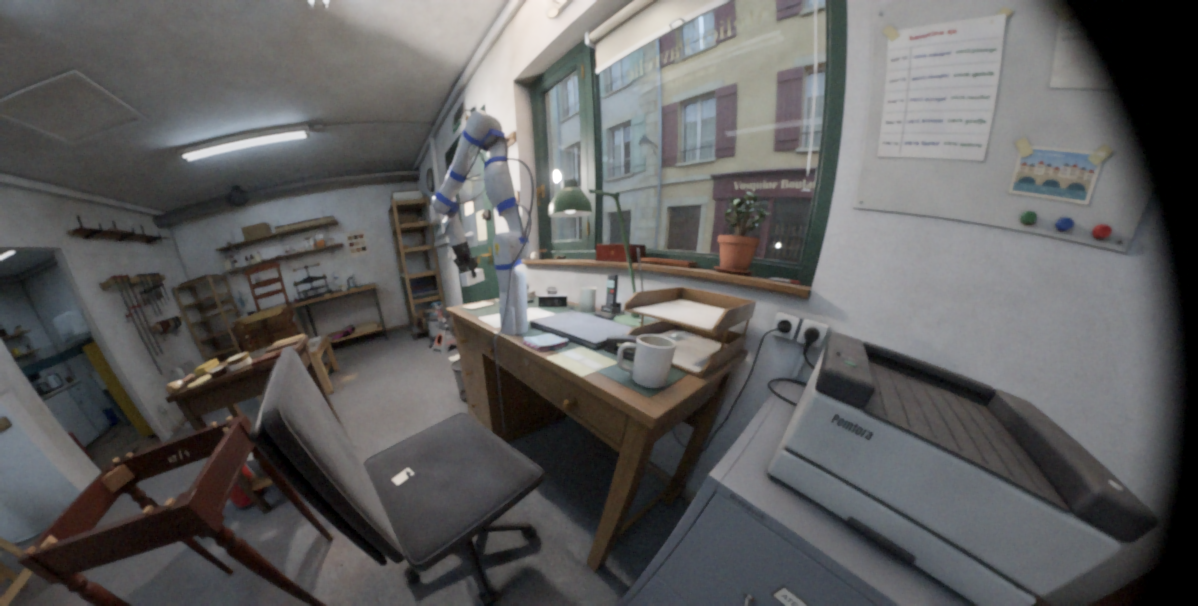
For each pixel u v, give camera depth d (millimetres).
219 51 521
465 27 888
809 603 199
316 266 3146
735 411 740
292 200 2594
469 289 2679
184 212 1754
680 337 714
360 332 3483
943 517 98
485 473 707
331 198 2849
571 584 773
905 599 103
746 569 290
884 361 253
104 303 1040
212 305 2511
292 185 2344
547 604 721
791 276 544
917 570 116
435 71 1257
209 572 701
